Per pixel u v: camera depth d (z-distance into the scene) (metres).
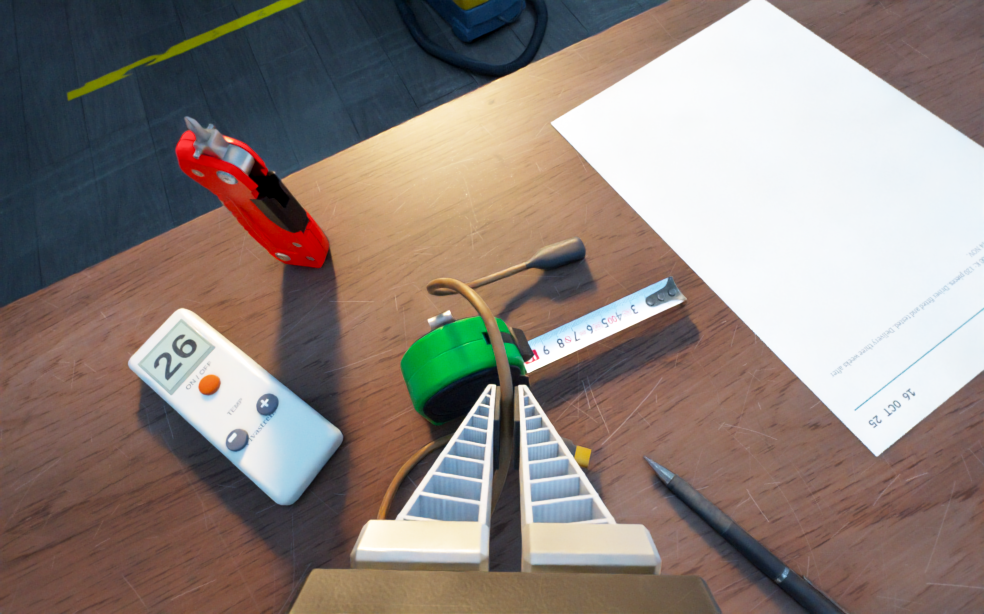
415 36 1.472
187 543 0.283
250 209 0.285
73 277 0.366
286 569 0.272
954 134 0.334
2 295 1.293
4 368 0.342
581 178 0.353
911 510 0.252
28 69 1.649
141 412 0.318
